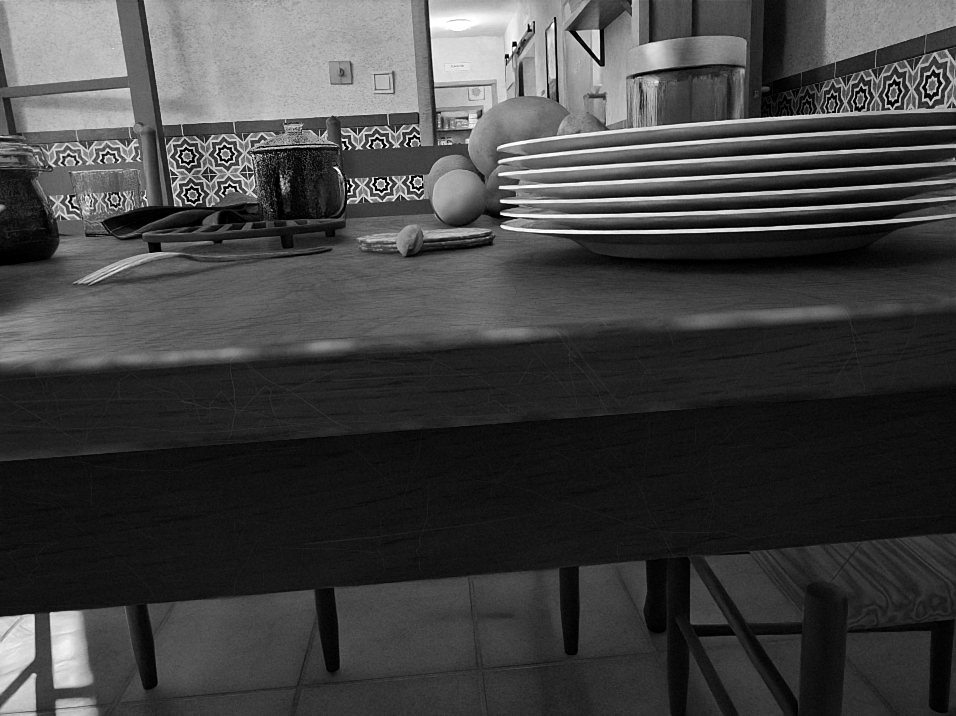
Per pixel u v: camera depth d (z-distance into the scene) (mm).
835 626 589
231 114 2863
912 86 1821
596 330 230
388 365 227
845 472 309
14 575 294
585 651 1258
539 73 6697
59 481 286
